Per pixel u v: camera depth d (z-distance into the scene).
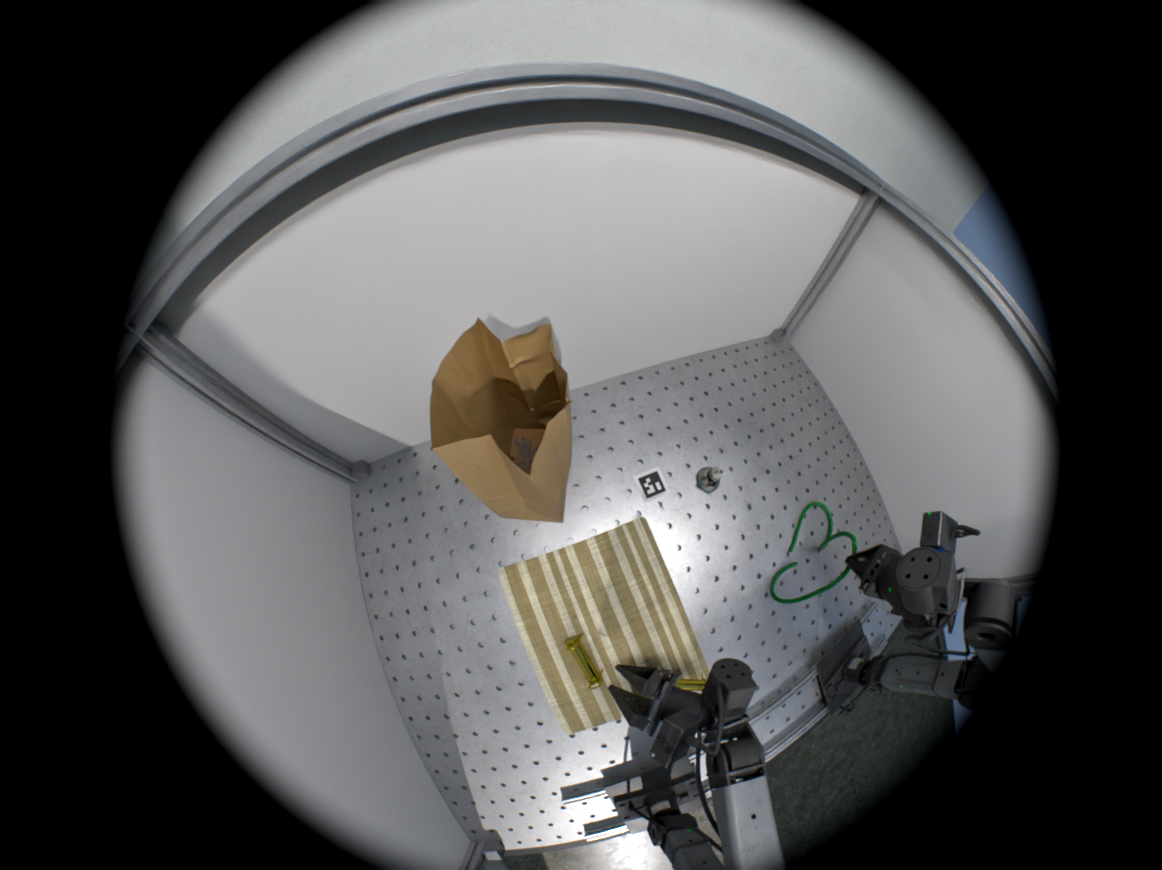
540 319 0.465
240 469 0.242
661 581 0.511
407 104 0.107
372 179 0.166
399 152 0.157
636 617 0.480
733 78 0.162
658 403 0.689
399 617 0.455
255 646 0.151
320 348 0.299
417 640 0.437
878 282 0.411
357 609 0.422
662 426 0.662
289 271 0.186
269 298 0.190
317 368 0.322
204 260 0.091
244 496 0.239
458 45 0.094
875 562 0.244
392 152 0.153
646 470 0.615
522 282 0.384
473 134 0.175
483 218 0.272
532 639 0.458
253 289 0.165
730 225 0.385
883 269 0.380
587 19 0.095
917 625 0.133
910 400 0.423
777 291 0.606
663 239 0.389
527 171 0.237
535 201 0.277
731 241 0.421
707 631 0.461
